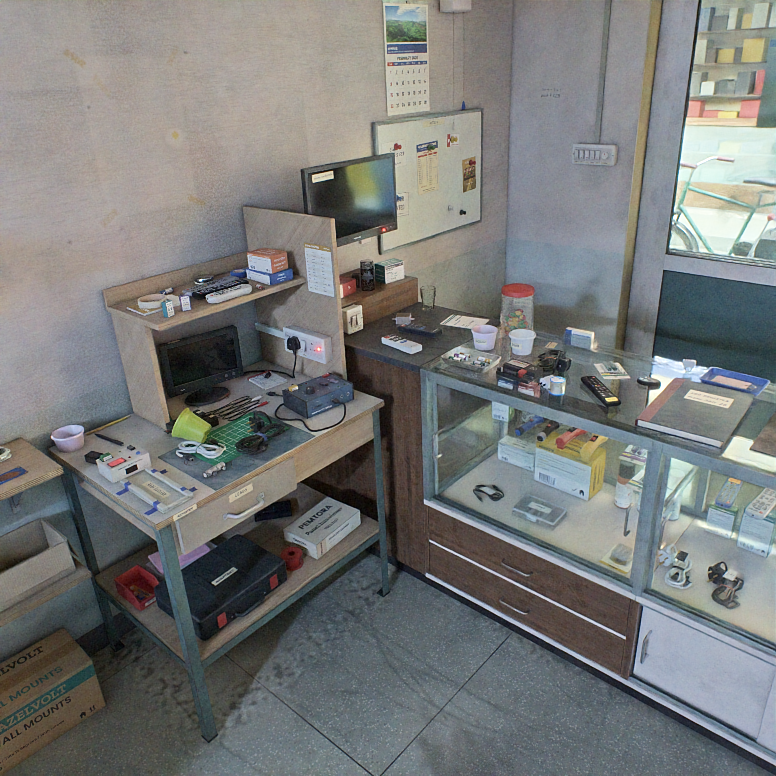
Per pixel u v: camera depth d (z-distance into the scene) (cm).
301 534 228.0
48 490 205.9
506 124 336.1
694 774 185.0
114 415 216.0
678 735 195.8
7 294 183.0
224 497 178.1
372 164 243.8
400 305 262.1
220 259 228.1
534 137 332.0
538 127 328.9
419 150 290.5
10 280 182.7
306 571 220.2
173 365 213.7
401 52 269.3
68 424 205.3
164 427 207.9
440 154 301.8
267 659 227.8
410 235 300.5
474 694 211.5
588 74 304.5
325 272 214.2
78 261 195.1
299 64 234.9
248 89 222.4
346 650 229.8
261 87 225.9
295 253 220.8
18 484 172.5
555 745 194.7
